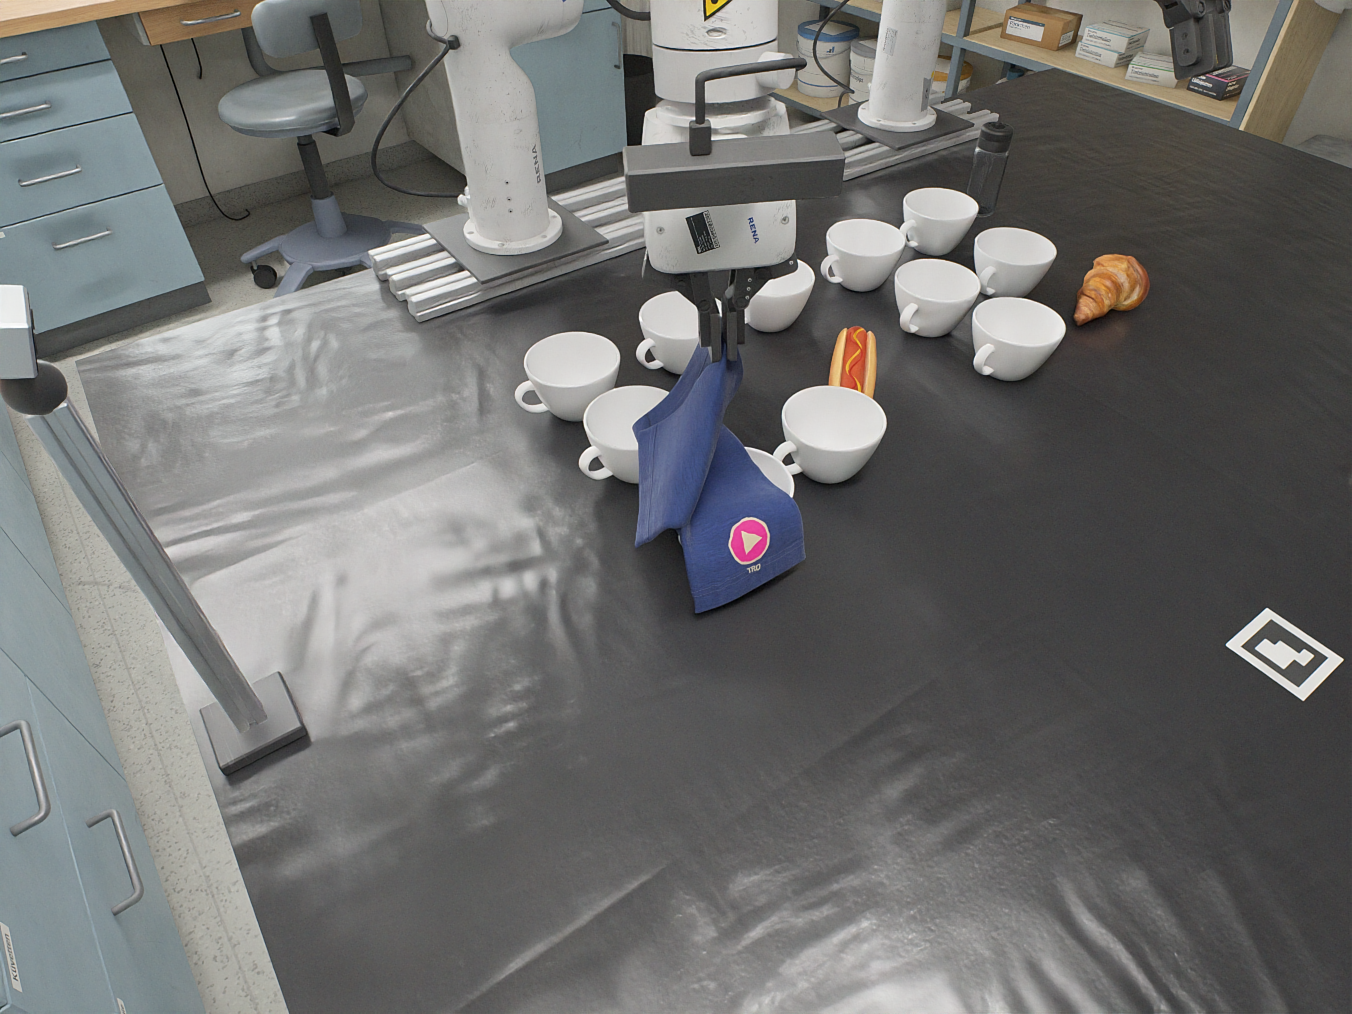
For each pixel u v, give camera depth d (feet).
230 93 6.865
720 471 2.393
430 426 2.857
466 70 3.006
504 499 2.604
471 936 1.697
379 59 8.829
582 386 2.685
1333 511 2.564
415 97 9.394
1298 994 1.610
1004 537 2.488
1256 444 2.790
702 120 1.507
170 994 3.134
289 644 2.213
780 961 1.664
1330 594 2.329
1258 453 2.758
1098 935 1.694
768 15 1.571
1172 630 2.243
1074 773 1.950
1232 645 2.206
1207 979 1.632
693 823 1.868
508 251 3.444
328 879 1.777
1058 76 5.414
